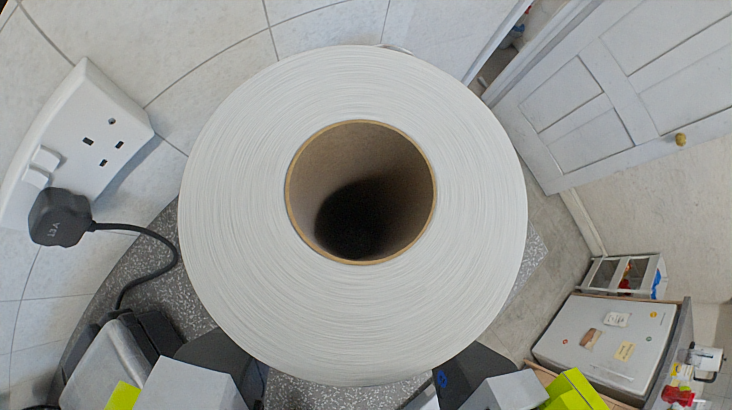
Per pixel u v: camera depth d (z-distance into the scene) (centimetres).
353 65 6.4
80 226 6.7
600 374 83.0
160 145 14.3
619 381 71.8
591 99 90.2
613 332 96.4
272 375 22.5
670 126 63.2
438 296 6.1
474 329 6.3
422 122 6.7
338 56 6.2
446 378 8.9
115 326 10.1
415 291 6.0
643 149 80.4
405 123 6.6
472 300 6.4
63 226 5.0
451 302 6.2
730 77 28.0
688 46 36.4
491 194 7.0
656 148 74.0
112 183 11.1
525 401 5.9
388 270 5.9
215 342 5.6
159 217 20.1
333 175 9.5
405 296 5.9
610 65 70.3
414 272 6.0
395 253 6.0
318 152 6.7
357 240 28.0
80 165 5.7
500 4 32.7
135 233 17.8
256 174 5.2
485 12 33.5
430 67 7.2
